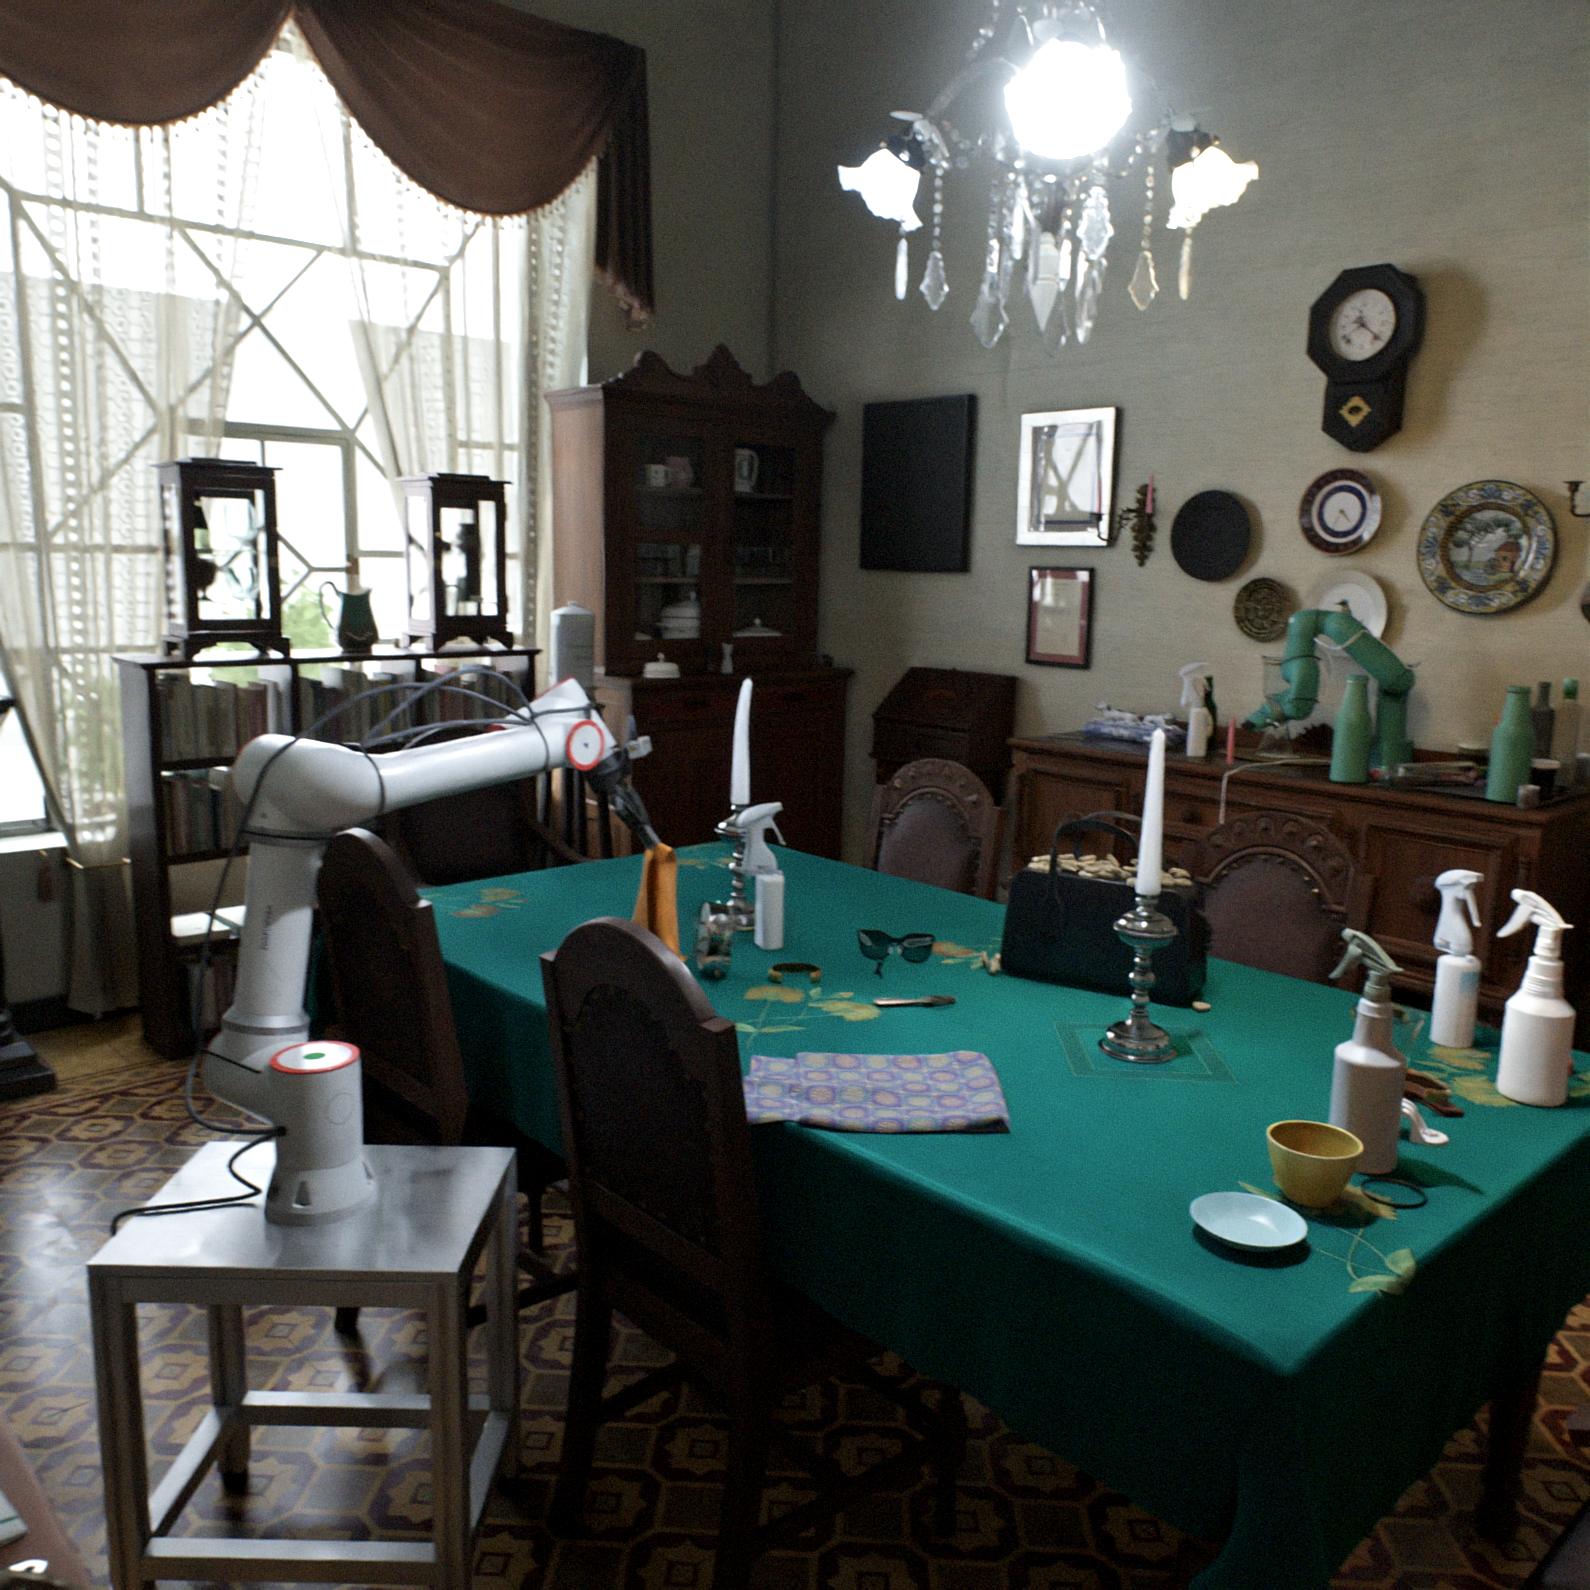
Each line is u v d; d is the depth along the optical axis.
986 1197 1.508
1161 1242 1.418
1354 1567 1.982
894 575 5.167
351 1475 2.132
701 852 3.228
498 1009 2.203
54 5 3.476
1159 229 4.187
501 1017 2.200
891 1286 1.569
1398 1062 1.571
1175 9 4.072
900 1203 1.541
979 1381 1.482
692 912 2.687
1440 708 3.704
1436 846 3.271
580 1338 1.993
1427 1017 2.148
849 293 5.191
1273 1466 1.209
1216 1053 1.973
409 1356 2.449
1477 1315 1.495
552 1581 1.922
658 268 5.124
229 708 3.800
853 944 2.489
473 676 4.341
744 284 5.410
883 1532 2.033
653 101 5.004
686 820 4.915
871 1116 1.701
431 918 2.118
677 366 5.247
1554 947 1.784
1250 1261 1.382
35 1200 2.998
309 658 3.899
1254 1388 1.218
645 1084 1.749
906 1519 2.061
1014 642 4.771
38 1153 3.227
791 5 5.263
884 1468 1.914
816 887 2.911
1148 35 4.147
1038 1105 1.770
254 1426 2.245
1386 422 3.640
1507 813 3.111
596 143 4.652
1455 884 2.011
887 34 4.918
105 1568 1.928
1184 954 2.154
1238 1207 1.477
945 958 2.414
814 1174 1.649
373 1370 2.405
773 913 2.431
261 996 1.877
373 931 2.260
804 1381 1.772
